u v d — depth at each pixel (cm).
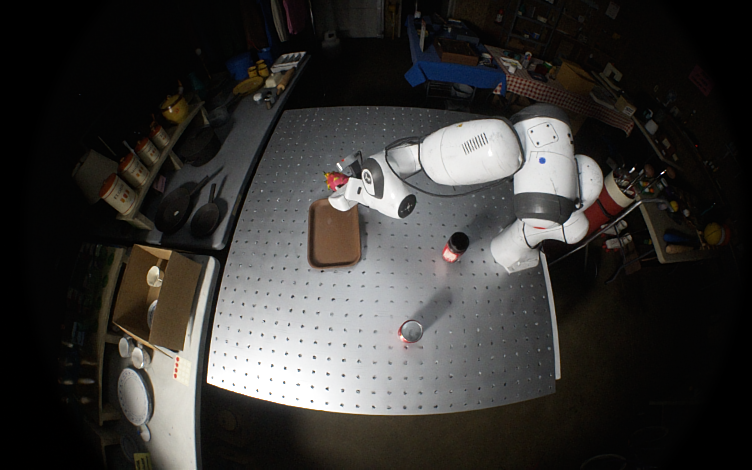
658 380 103.1
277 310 76.5
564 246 139.6
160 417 50.6
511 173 32.8
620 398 105.5
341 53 317.3
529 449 100.5
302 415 115.6
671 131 205.9
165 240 86.2
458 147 33.9
